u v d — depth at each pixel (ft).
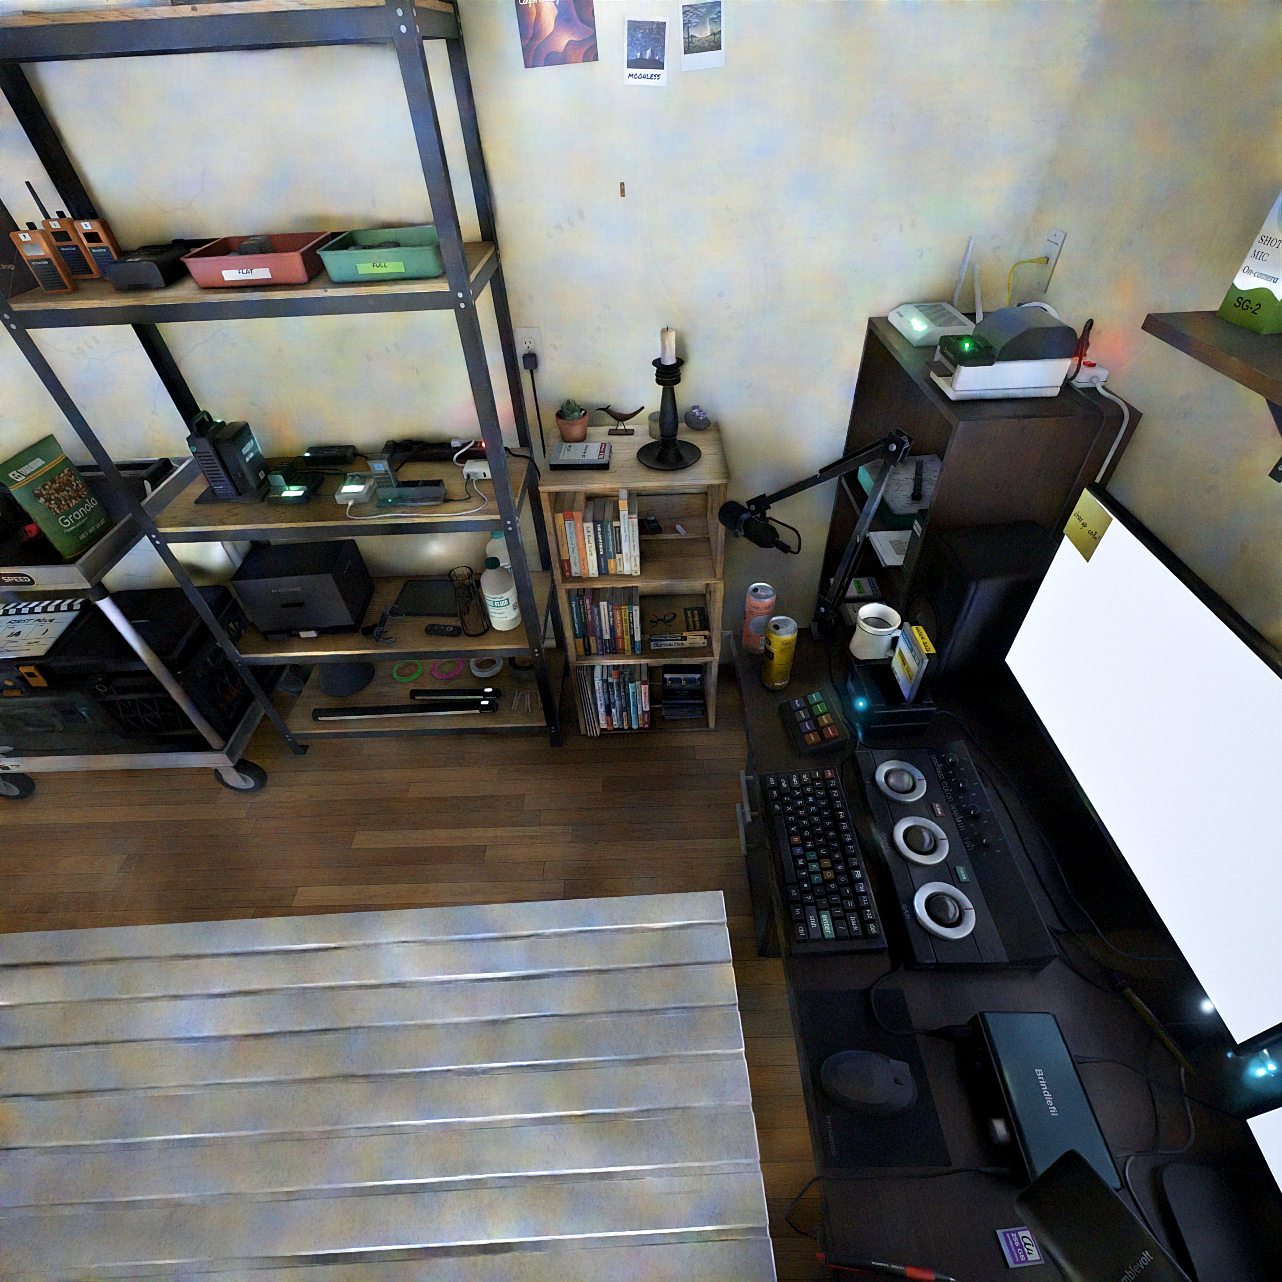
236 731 6.271
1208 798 2.362
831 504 6.378
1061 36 4.063
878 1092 2.495
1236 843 2.253
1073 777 3.137
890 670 3.975
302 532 5.106
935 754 3.654
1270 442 2.986
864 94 4.249
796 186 4.590
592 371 5.472
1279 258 2.436
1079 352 4.001
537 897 5.761
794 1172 4.287
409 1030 2.497
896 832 3.293
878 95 4.252
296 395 5.595
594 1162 2.146
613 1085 2.304
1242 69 3.062
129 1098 2.335
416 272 3.954
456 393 5.591
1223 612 2.276
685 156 4.468
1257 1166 2.384
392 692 7.170
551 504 5.231
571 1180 2.145
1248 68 3.032
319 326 5.211
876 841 3.359
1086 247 4.181
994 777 3.672
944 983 2.887
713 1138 2.180
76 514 4.825
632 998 2.513
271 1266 2.020
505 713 6.872
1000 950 2.876
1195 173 3.341
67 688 6.131
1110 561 2.824
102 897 5.930
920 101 4.275
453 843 6.193
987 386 3.803
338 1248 2.016
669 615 6.469
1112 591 2.818
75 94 4.221
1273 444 2.972
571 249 4.848
